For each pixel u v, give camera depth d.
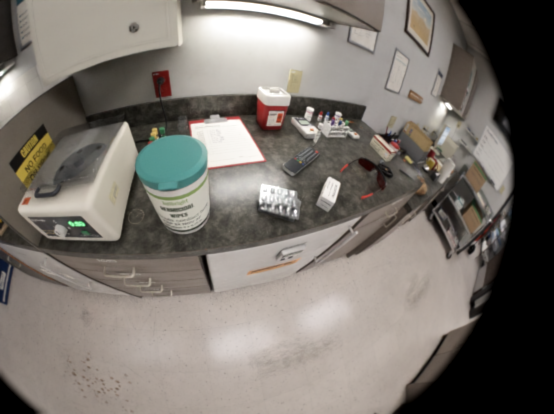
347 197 0.436
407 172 0.516
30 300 0.662
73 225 0.272
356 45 0.533
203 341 0.774
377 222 0.605
